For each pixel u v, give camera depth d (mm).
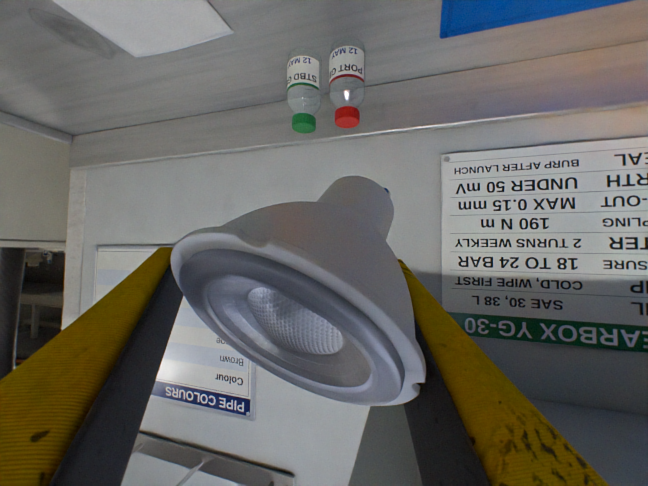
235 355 490
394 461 248
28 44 349
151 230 569
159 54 365
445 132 408
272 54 362
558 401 351
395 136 429
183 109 508
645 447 269
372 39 335
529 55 359
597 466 245
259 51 357
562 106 351
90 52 362
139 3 285
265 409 472
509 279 369
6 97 474
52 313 3426
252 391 477
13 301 1133
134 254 574
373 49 351
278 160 489
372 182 70
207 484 499
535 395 359
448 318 54
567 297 349
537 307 358
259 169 499
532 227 364
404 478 229
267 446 468
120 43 342
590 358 344
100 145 602
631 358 332
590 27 313
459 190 393
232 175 516
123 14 299
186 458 506
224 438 494
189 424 517
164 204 562
